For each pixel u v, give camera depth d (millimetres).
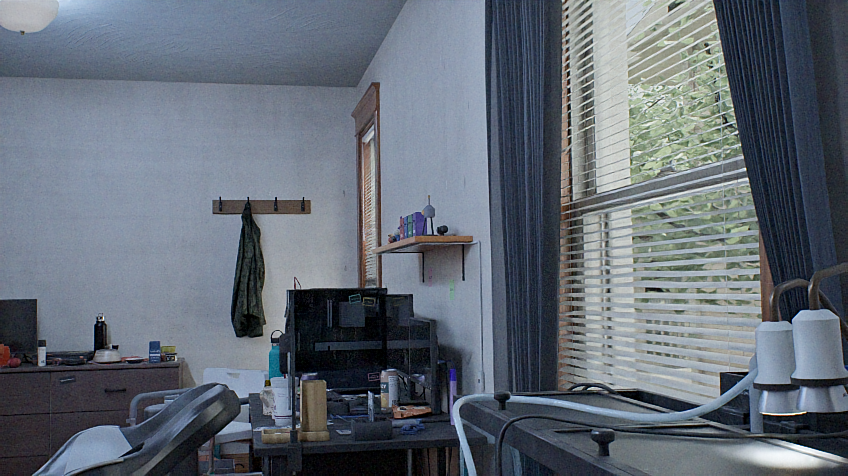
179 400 2202
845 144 1225
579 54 2245
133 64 5496
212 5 4384
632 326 1915
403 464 3916
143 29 4770
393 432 2976
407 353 3540
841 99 1233
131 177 5880
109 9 4431
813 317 874
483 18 3000
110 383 5341
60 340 5745
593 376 2131
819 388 871
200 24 4692
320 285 6072
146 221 5882
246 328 5943
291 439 2750
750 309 1486
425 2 3917
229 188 5994
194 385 5883
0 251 5707
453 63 3417
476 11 3087
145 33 4844
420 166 4040
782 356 962
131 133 5895
